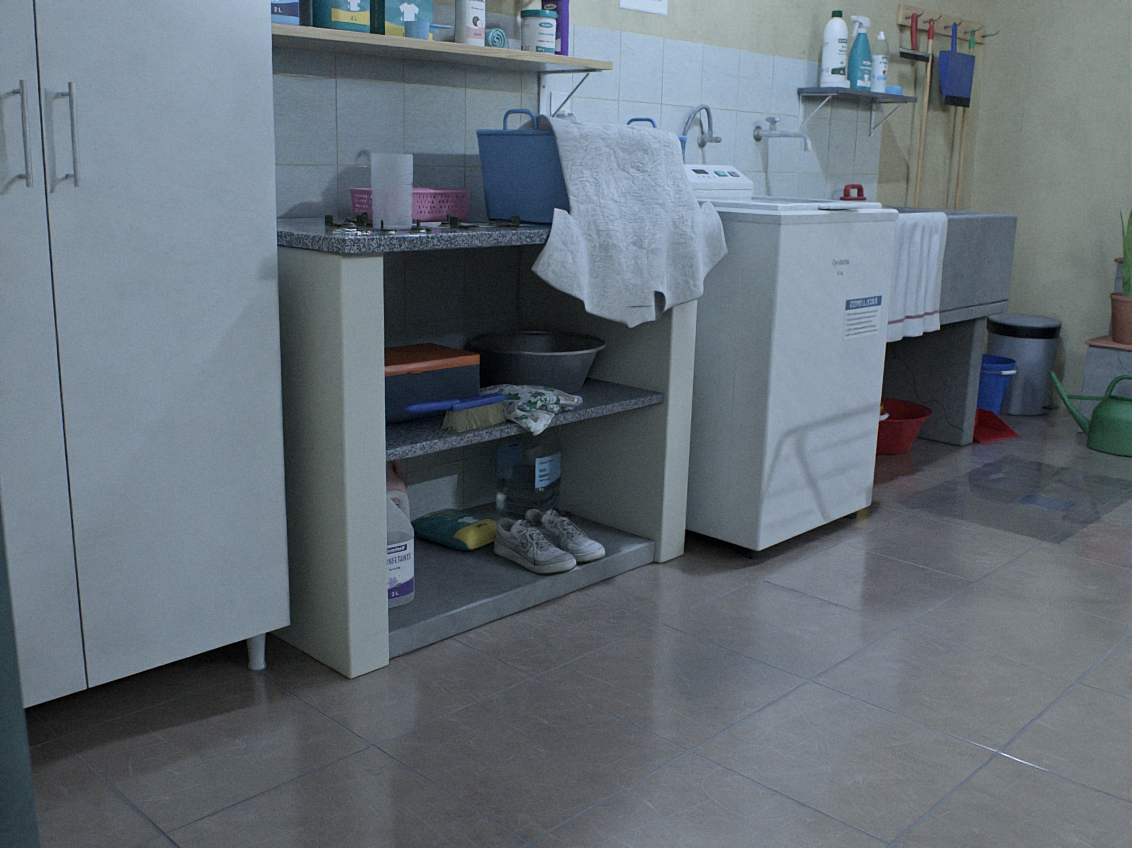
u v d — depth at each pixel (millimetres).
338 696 2141
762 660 2343
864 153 4334
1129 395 4305
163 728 1998
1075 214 4778
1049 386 4763
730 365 2863
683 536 2947
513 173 2551
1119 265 4475
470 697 2154
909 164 4615
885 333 3179
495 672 2262
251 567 2124
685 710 2123
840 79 3883
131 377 1881
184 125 1866
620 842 1702
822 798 1833
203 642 2076
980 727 2076
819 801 1824
